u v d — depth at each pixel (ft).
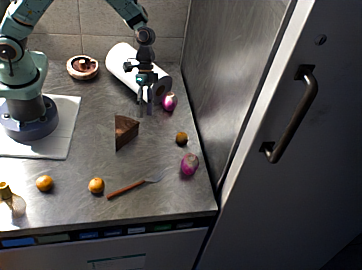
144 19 2.958
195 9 3.956
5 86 3.043
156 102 4.099
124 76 4.023
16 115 3.328
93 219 3.050
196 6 3.911
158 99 4.092
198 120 4.022
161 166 3.538
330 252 4.948
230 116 3.000
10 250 3.180
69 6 3.989
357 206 3.879
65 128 3.619
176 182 3.435
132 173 3.430
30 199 3.090
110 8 4.095
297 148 2.775
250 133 2.620
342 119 2.591
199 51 3.865
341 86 2.309
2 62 2.930
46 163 3.362
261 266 4.859
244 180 3.001
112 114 3.920
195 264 4.467
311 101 2.085
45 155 3.360
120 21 4.242
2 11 2.975
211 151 3.578
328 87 2.293
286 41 2.063
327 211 3.833
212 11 3.366
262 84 2.455
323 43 1.987
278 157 2.487
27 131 3.337
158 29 4.419
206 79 3.648
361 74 2.257
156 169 3.504
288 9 2.032
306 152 2.844
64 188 3.210
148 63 3.049
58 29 4.176
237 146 2.964
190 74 4.300
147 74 3.057
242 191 3.142
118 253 3.652
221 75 3.185
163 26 4.400
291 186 3.242
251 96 2.560
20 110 3.273
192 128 3.960
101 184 3.176
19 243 3.121
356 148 2.940
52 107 3.585
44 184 3.091
